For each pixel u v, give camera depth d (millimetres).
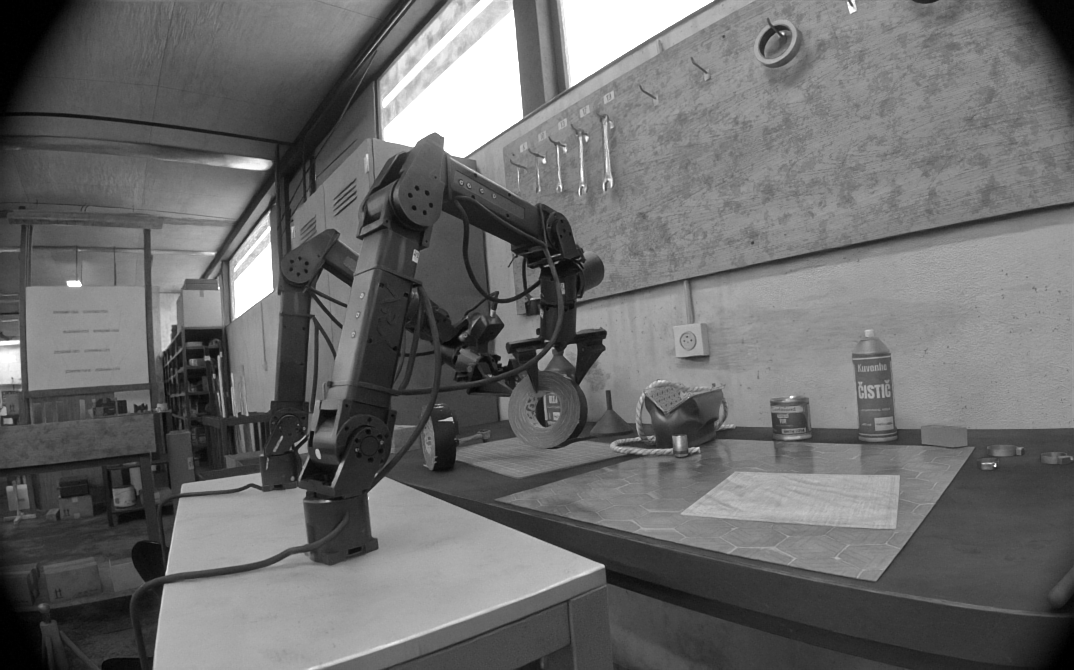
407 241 554
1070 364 764
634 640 1542
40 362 4643
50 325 4726
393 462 504
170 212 5338
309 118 3944
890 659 374
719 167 1233
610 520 593
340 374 511
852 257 1045
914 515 489
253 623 341
